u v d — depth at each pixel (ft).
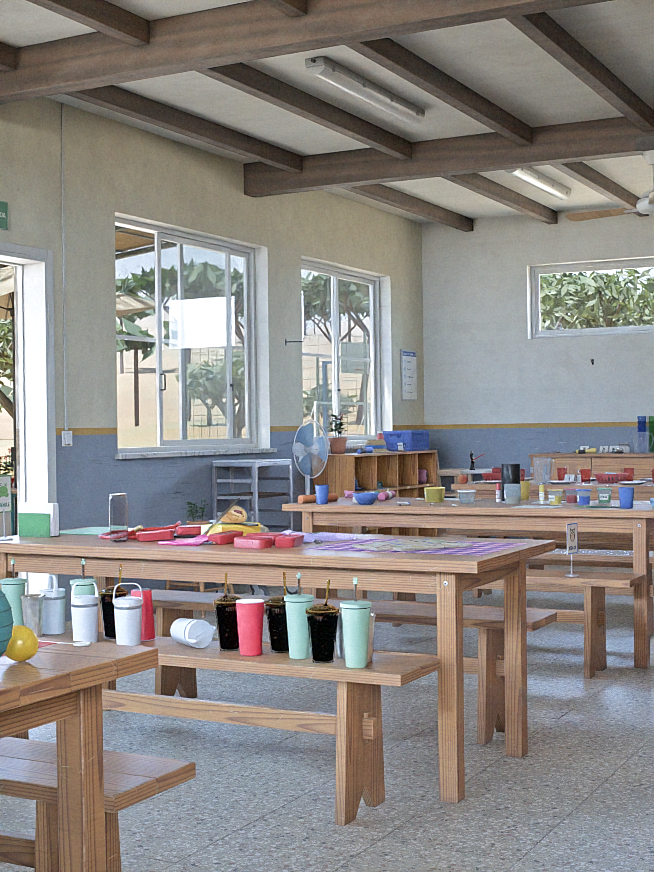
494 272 37.279
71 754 7.470
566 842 11.326
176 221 26.878
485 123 24.192
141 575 14.342
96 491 24.405
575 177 29.570
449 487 38.005
